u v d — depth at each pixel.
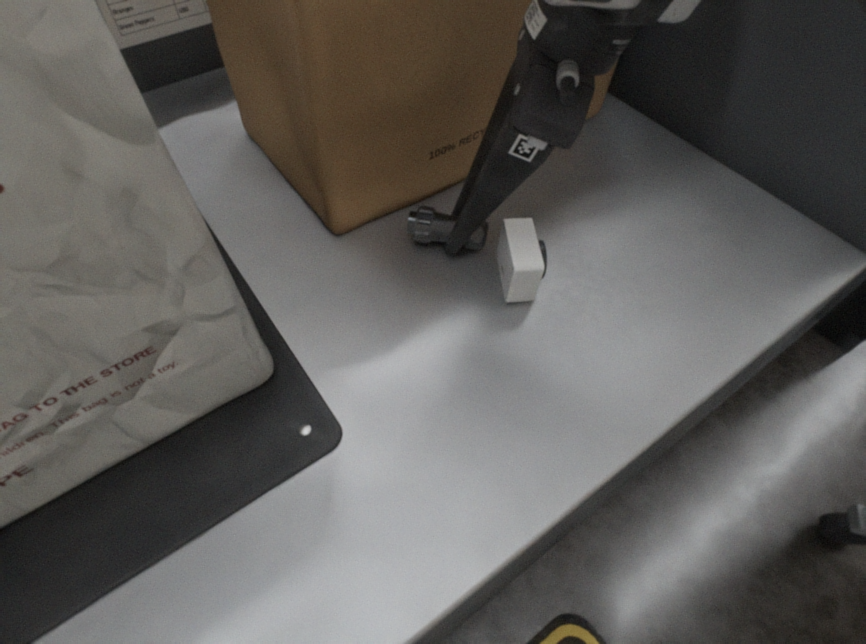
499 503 0.299
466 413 0.331
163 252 0.221
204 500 0.294
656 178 0.463
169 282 0.234
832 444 0.909
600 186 0.457
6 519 0.276
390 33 0.316
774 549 0.809
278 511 0.295
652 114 0.513
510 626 0.746
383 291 0.387
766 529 0.826
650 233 0.424
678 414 0.332
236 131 0.498
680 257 0.409
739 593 0.773
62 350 0.224
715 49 0.435
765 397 0.960
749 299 0.386
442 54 0.347
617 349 0.359
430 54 0.342
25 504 0.277
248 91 0.441
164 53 0.523
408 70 0.341
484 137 0.360
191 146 0.485
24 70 0.151
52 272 0.196
